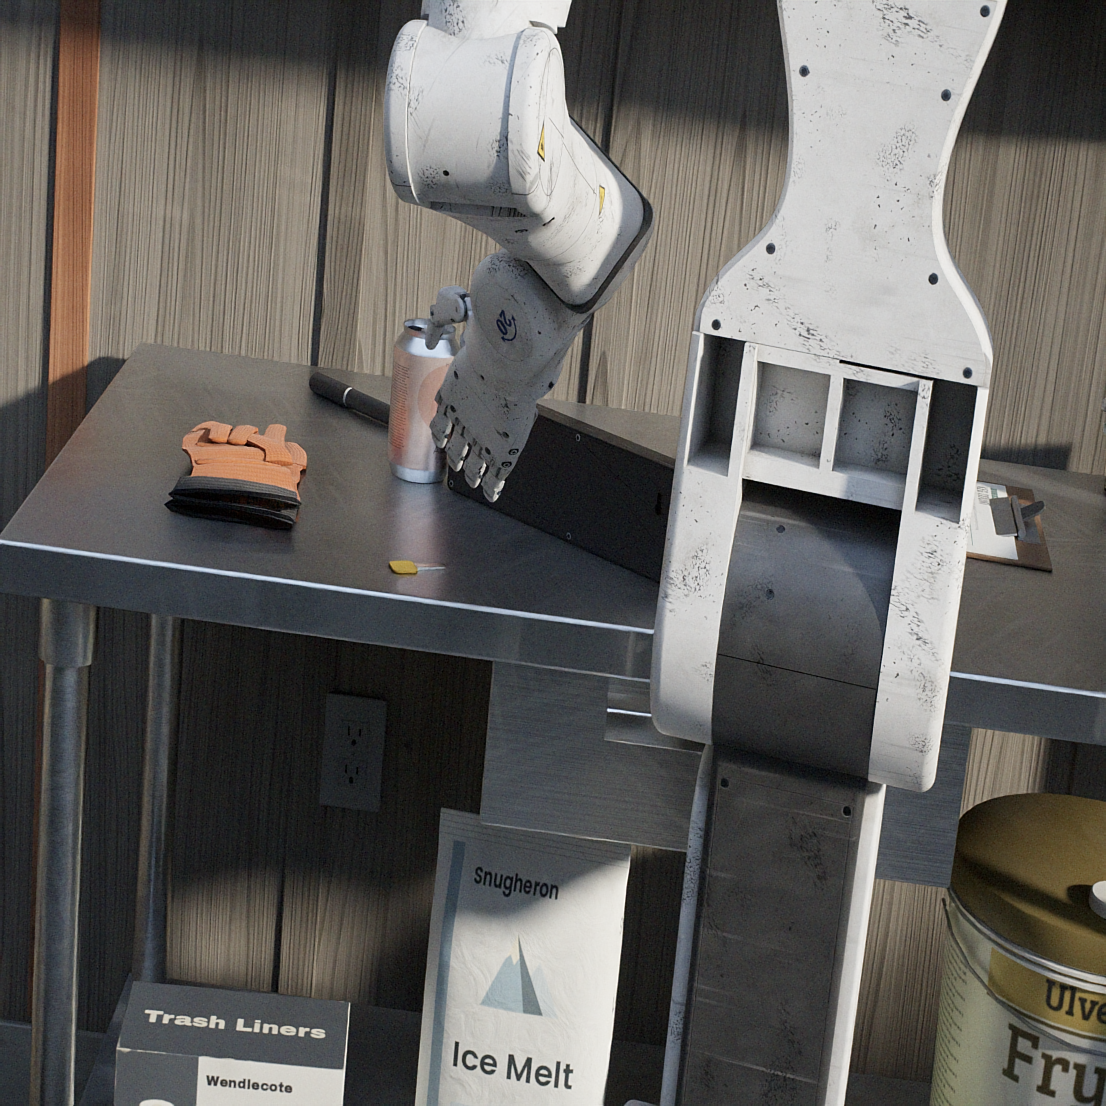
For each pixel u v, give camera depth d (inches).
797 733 59.11
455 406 70.81
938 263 57.26
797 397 60.33
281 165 97.22
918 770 58.77
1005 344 98.12
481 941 89.90
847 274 57.77
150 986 92.37
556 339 64.39
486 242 97.76
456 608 75.66
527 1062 90.55
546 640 75.83
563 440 81.60
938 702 57.66
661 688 59.44
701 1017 63.11
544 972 89.78
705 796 62.07
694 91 95.89
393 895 105.42
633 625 75.83
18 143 97.35
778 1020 62.59
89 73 96.26
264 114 96.71
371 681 102.86
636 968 105.94
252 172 97.34
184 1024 90.19
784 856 61.29
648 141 96.23
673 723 60.27
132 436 86.69
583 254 60.18
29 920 106.33
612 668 76.00
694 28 95.25
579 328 66.85
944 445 61.79
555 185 52.54
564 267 60.38
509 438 69.62
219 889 105.63
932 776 59.18
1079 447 99.14
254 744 103.79
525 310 63.80
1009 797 94.55
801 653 58.17
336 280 98.12
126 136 97.13
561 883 90.11
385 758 103.76
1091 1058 85.88
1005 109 95.66
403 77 50.60
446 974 90.52
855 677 57.96
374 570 77.36
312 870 104.97
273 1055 89.02
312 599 75.74
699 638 58.66
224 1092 88.77
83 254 98.18
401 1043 101.92
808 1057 62.66
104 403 89.84
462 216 53.40
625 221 61.21
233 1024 90.63
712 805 61.41
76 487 80.95
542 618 75.67
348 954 106.23
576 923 89.72
